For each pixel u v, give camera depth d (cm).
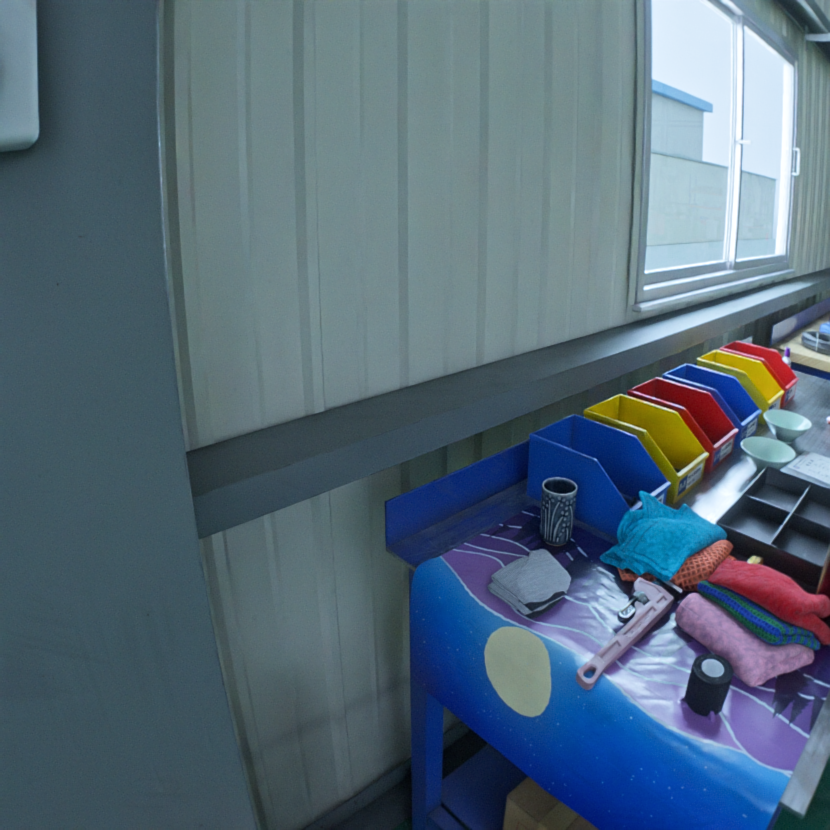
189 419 93.8
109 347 38.7
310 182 97.9
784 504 113.1
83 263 36.2
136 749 45.8
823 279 307.6
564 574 91.8
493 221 129.2
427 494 107.8
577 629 83.6
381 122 106.3
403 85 106.4
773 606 73.4
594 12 140.3
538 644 80.4
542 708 78.7
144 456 42.1
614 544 103.9
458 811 122.1
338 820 138.1
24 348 34.6
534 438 116.2
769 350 179.5
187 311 88.6
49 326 35.5
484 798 125.2
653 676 73.8
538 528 109.3
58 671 39.9
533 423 157.5
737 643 73.1
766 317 282.2
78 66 32.6
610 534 106.5
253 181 92.7
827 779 136.3
